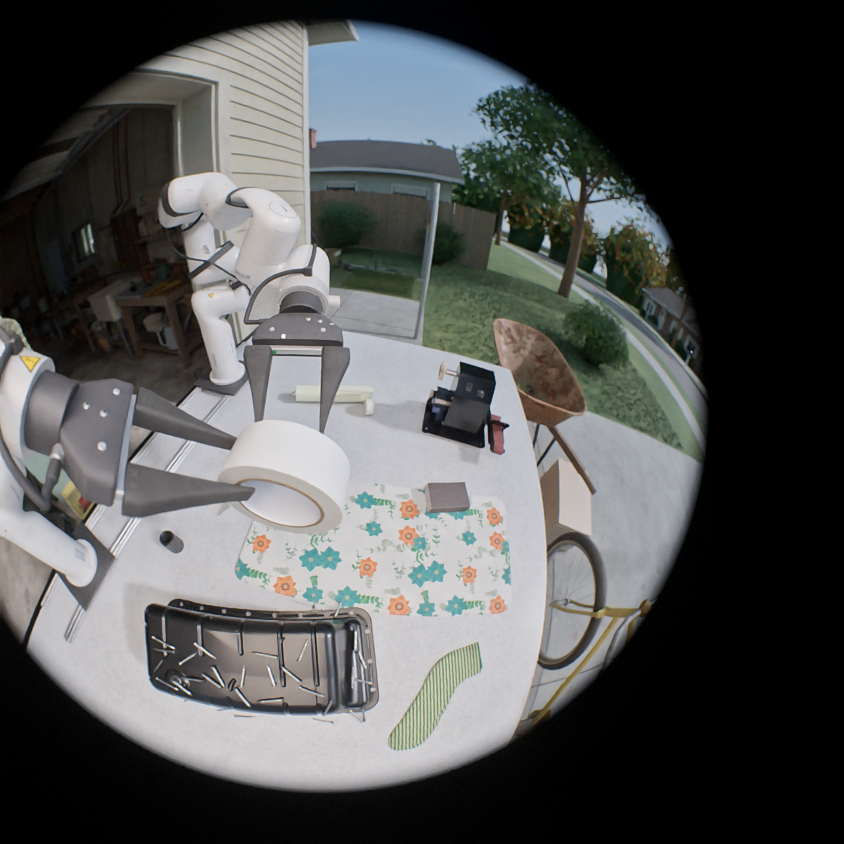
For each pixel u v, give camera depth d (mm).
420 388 872
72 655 196
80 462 109
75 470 110
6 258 2016
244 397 844
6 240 1771
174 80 325
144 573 421
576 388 1141
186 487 163
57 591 308
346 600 416
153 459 654
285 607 408
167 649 238
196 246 561
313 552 492
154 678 194
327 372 287
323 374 286
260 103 794
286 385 885
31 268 2888
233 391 825
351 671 279
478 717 176
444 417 704
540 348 1557
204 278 628
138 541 475
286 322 314
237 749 152
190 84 405
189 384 2215
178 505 157
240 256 353
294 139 1250
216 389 834
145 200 1744
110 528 484
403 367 961
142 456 649
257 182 1149
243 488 203
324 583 443
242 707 194
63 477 1067
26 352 95
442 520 530
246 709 194
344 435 727
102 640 268
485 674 255
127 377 2342
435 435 720
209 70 376
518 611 341
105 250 2439
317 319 318
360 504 572
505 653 277
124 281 2497
